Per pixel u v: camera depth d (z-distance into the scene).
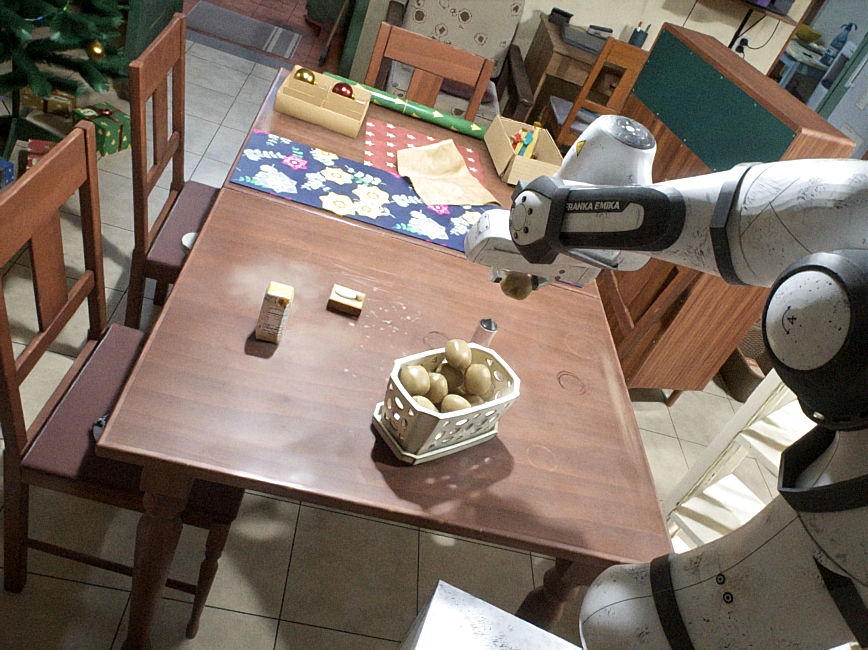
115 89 3.330
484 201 1.944
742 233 0.631
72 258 2.405
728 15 3.914
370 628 1.779
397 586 1.891
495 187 2.054
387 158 1.965
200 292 1.314
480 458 1.235
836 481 0.527
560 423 1.374
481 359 1.274
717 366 2.734
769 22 3.935
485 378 1.194
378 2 3.879
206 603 1.691
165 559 1.304
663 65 2.629
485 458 1.238
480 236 1.016
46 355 2.073
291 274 1.442
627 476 1.324
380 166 1.915
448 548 2.034
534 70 3.757
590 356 1.576
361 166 1.874
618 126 0.869
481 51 3.769
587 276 1.091
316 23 4.709
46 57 2.588
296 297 1.394
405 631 1.804
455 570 1.987
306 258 1.499
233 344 1.243
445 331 1.470
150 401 1.094
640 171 0.860
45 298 1.302
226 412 1.127
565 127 3.575
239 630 1.670
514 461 1.256
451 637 0.979
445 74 2.440
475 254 1.036
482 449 1.252
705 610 0.602
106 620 1.590
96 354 1.539
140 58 1.592
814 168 0.592
